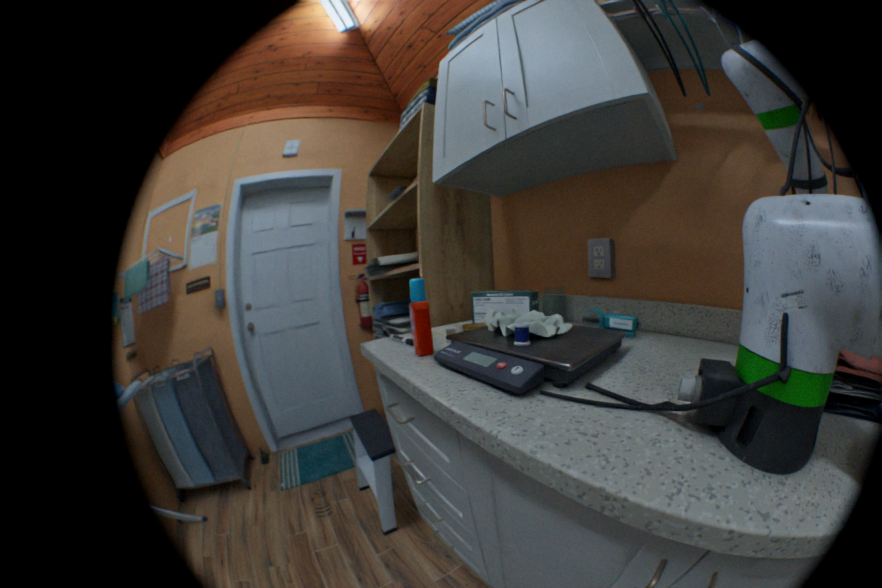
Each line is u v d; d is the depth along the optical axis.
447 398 0.321
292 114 0.796
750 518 0.072
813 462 0.063
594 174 0.644
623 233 0.638
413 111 0.759
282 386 1.386
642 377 0.343
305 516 0.760
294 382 1.468
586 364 0.361
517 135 0.455
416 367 0.444
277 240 1.212
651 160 0.490
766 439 0.110
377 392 1.842
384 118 1.372
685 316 0.543
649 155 0.465
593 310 0.629
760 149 0.230
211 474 0.529
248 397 1.048
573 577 0.253
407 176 1.370
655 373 0.352
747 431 0.140
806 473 0.062
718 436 0.171
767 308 0.119
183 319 0.588
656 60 0.290
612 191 0.622
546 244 0.846
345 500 0.961
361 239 1.575
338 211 1.383
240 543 0.345
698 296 0.518
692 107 0.325
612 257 0.660
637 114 0.301
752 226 0.124
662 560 0.139
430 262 0.845
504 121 0.460
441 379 0.386
